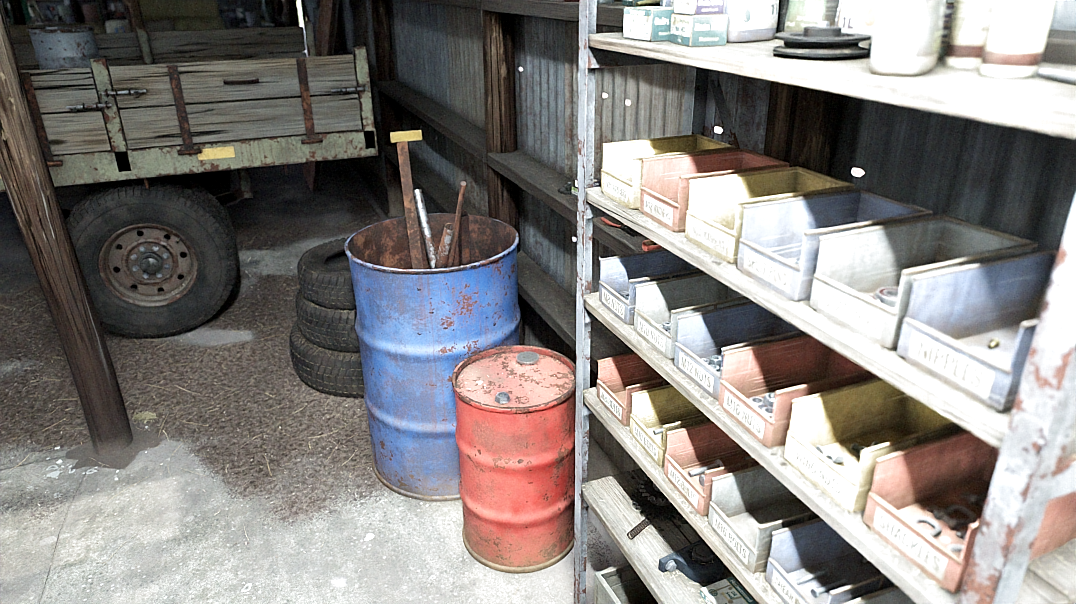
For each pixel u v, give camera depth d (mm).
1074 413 668
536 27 2758
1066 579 854
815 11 1120
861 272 976
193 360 3584
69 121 3188
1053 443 673
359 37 6316
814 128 1381
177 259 3733
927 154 1260
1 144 2350
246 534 2469
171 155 3387
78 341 2680
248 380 3400
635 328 1438
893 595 1031
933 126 1241
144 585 2270
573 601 2188
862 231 948
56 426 3075
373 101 6188
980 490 990
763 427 1088
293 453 2879
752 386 1203
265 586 2259
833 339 905
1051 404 655
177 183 3752
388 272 2275
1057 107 618
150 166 3372
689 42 1132
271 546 2416
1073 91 693
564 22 2544
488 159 3042
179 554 2389
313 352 3227
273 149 3542
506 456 2122
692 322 1290
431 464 2551
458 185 4158
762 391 1216
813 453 1001
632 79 2150
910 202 1316
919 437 949
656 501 1701
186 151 3382
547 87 2771
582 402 1695
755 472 1279
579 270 1583
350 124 3631
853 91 813
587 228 1565
